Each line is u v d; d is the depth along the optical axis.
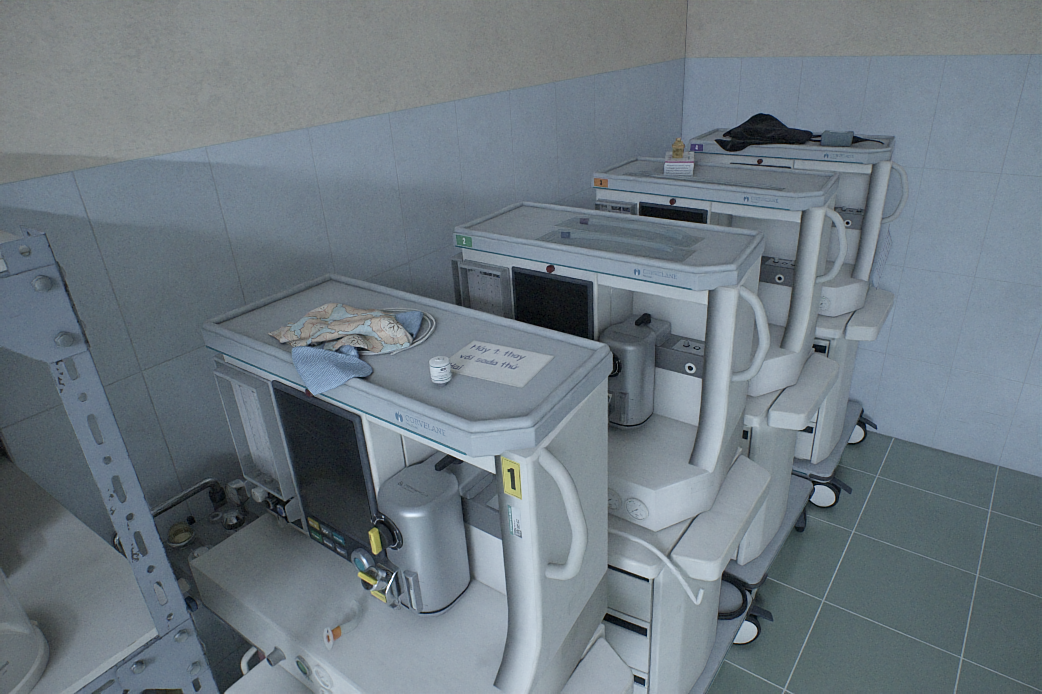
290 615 1.146
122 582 0.849
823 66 2.659
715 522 1.459
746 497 1.527
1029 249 2.489
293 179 1.538
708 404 1.437
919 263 2.725
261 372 1.169
